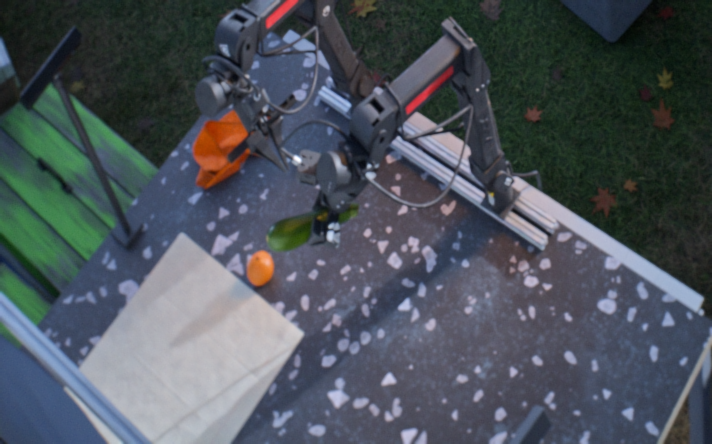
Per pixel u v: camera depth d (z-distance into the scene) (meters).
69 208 3.699
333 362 2.610
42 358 1.606
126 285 2.819
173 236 2.874
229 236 2.845
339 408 2.547
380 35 4.390
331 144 2.945
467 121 2.538
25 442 2.315
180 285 2.792
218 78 2.423
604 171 3.889
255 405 2.586
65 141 3.855
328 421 2.535
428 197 2.807
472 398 2.507
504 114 4.092
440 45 2.396
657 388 2.448
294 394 2.584
